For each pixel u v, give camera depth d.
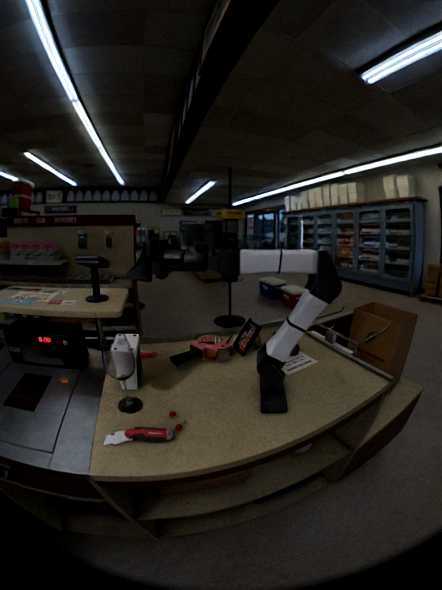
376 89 1.580
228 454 0.298
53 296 0.651
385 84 1.458
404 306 2.929
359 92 1.707
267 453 0.306
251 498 0.329
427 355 1.465
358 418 0.509
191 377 0.593
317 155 3.830
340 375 0.556
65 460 0.187
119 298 0.735
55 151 4.698
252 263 0.498
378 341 0.832
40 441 0.203
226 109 2.343
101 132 4.174
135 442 0.302
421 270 3.471
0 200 7.766
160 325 2.757
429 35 0.650
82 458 0.211
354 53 1.174
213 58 1.434
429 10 0.464
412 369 1.343
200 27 1.689
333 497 0.431
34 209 8.685
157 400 0.465
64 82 2.106
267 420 0.404
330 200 5.691
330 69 1.452
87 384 0.467
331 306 3.423
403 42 0.866
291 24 1.006
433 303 2.768
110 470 0.206
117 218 1.916
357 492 0.415
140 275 0.510
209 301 3.915
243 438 0.347
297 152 3.759
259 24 1.031
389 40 0.905
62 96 2.494
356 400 0.423
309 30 1.037
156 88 2.874
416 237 3.312
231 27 1.071
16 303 0.504
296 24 0.999
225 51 1.340
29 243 1.464
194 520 0.329
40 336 0.488
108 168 7.050
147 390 0.503
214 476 0.269
